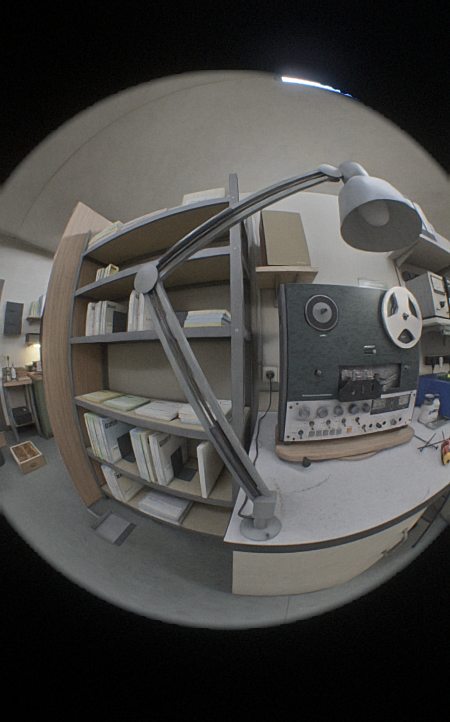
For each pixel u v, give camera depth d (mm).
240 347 543
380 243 203
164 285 892
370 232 208
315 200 755
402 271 643
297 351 422
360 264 718
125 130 348
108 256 889
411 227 123
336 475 296
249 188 1292
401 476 190
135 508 688
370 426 366
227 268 725
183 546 529
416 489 123
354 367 409
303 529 167
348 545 132
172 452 731
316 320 406
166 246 917
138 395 999
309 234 778
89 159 475
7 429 778
